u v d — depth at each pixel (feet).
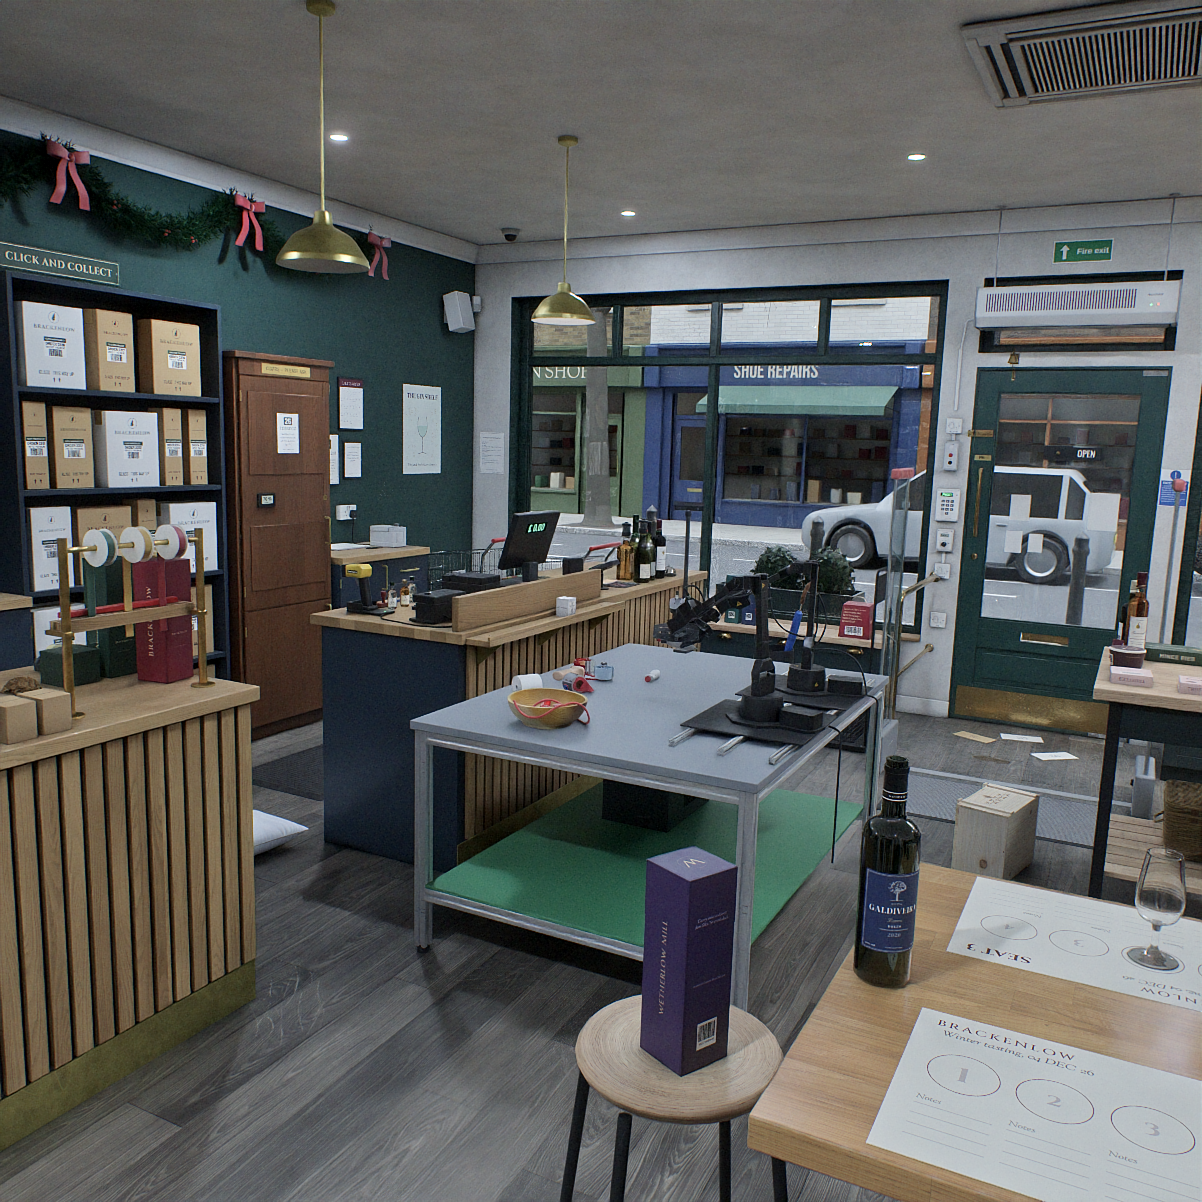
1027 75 12.021
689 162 16.638
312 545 18.683
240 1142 7.898
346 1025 9.500
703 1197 7.471
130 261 16.650
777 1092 3.742
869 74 12.480
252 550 17.436
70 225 15.688
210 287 18.085
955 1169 3.365
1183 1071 3.946
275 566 17.936
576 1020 9.697
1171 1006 4.410
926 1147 3.467
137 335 16.755
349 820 13.496
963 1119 3.618
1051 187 17.507
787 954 11.079
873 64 12.151
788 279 21.479
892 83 12.763
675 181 17.875
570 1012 9.829
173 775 8.740
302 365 18.043
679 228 21.785
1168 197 17.939
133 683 9.401
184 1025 9.167
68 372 14.474
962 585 20.674
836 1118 3.607
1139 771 15.683
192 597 16.861
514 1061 9.030
